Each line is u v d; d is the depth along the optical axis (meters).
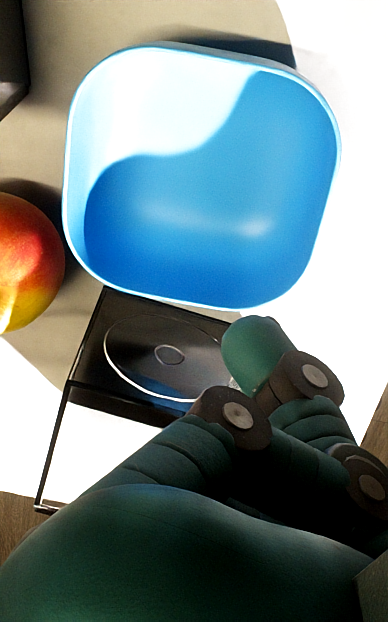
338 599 0.083
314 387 0.192
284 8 0.274
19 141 0.313
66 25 0.285
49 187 0.323
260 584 0.082
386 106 0.290
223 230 0.318
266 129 0.294
